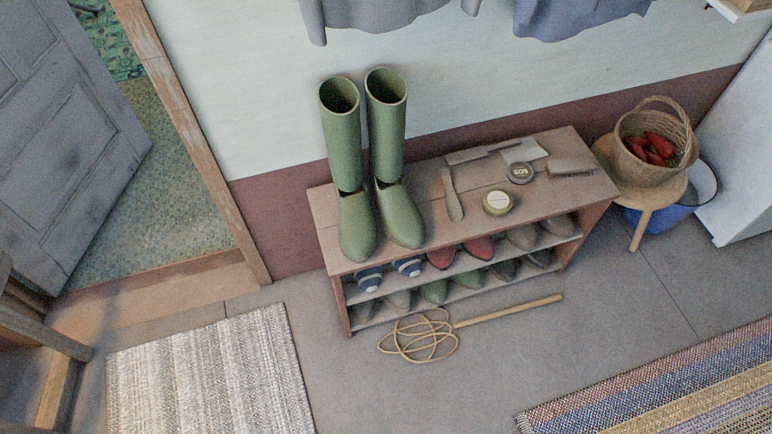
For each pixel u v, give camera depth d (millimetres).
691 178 1779
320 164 1299
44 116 1517
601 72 1338
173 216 1900
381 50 1048
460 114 1305
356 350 1600
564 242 1511
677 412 1474
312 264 1733
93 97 1713
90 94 1696
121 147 1900
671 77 1459
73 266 1746
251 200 1333
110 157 1846
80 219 1743
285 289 1726
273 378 1543
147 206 1928
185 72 944
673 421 1459
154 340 1619
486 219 1280
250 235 1449
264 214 1404
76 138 1662
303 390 1522
